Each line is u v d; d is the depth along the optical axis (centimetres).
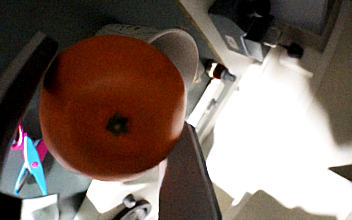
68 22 16.8
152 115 6.6
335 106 42.4
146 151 7.2
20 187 20.0
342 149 39.2
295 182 44.1
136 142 6.9
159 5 23.6
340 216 35.1
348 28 42.6
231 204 51.6
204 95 43.5
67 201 28.9
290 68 51.2
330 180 39.2
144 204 34.4
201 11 29.8
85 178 29.8
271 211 45.4
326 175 40.1
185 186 8.3
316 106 45.3
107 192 28.0
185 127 9.9
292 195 43.6
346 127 39.7
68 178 26.9
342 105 41.3
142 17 22.9
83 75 5.6
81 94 5.7
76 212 32.0
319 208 38.9
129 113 6.4
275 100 51.9
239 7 27.6
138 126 6.6
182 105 7.5
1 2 10.9
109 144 6.5
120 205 30.5
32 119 18.7
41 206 24.8
